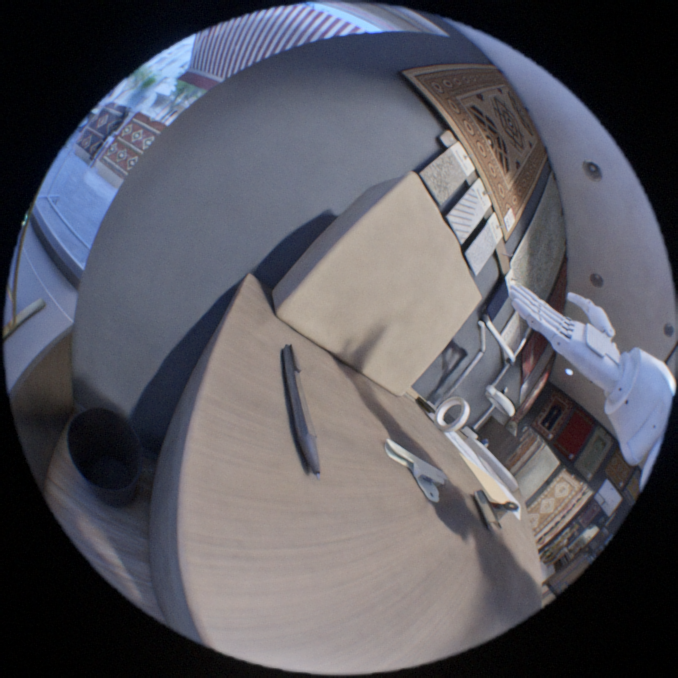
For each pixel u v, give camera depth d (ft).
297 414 0.354
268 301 1.006
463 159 1.325
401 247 0.911
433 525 0.303
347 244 0.827
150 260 1.029
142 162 0.615
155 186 0.790
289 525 0.164
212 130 0.754
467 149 1.323
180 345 1.395
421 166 1.397
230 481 0.169
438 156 1.378
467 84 0.770
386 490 0.347
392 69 0.720
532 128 1.211
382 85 0.855
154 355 1.321
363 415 0.646
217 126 0.750
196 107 0.554
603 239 1.726
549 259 2.914
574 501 3.163
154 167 0.701
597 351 0.270
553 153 1.482
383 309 1.014
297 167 1.146
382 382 1.275
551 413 8.676
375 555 0.174
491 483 1.074
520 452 8.176
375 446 0.504
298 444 0.314
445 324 1.249
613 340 2.853
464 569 0.176
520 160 1.539
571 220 2.559
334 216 1.416
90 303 0.843
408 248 0.925
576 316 4.692
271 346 0.581
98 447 0.940
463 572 0.166
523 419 10.303
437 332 1.240
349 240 0.823
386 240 0.881
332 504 0.236
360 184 1.350
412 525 0.276
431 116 1.120
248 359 0.425
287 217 1.307
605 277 2.327
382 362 1.202
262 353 0.501
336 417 0.502
